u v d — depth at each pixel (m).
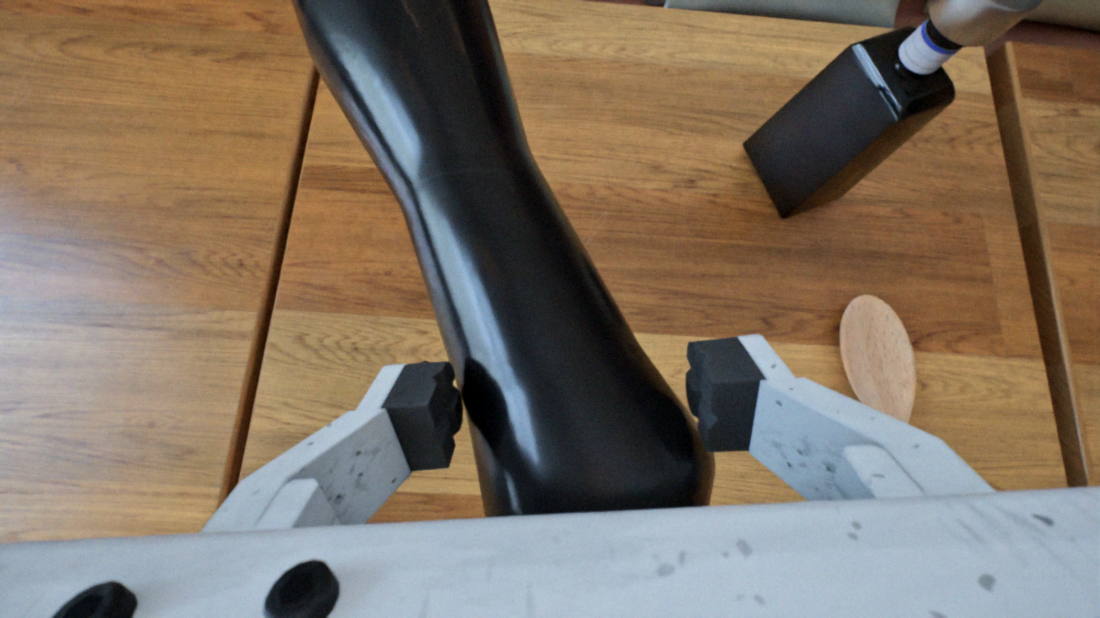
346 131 0.368
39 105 0.360
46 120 0.357
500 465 0.086
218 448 0.309
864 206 0.376
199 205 0.348
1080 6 0.733
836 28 0.416
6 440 0.304
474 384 0.094
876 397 0.331
